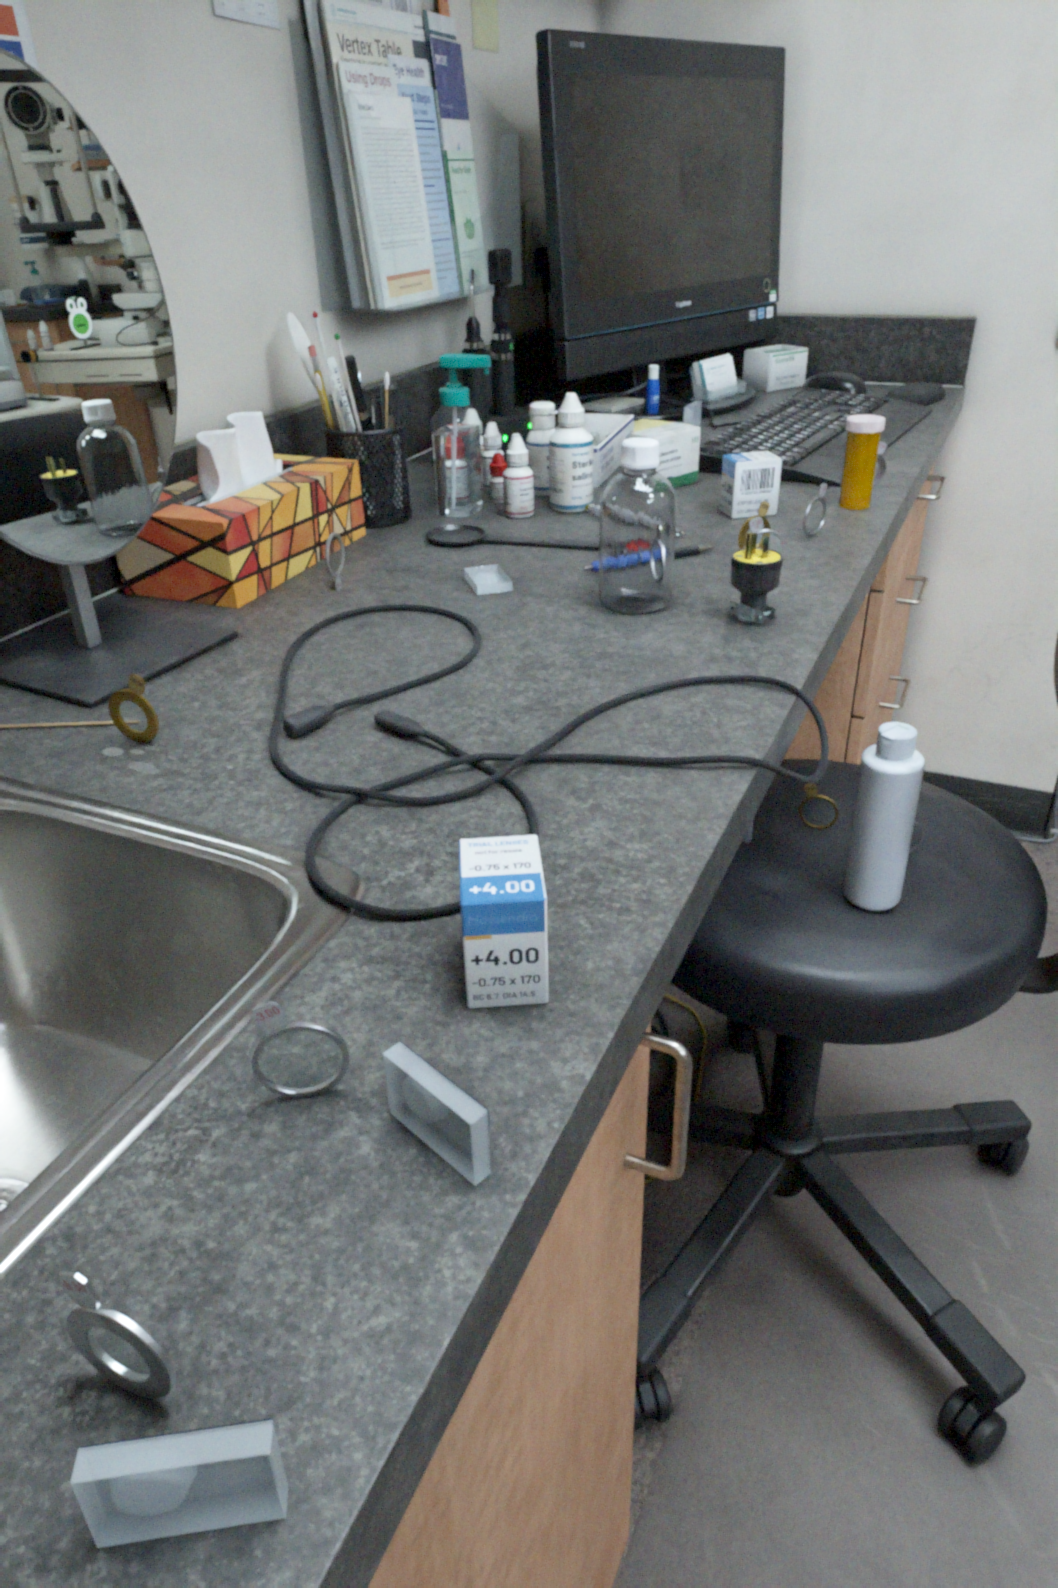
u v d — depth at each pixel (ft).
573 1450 2.137
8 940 2.190
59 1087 2.097
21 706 2.474
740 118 5.077
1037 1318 3.879
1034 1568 3.210
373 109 3.706
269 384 3.713
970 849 3.328
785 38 5.257
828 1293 3.976
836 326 5.684
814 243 5.607
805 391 5.229
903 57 5.099
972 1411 3.433
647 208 4.797
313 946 1.659
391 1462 1.019
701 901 1.870
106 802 2.065
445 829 1.962
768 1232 4.205
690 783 2.085
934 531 6.018
